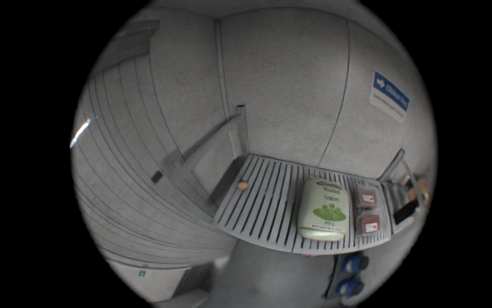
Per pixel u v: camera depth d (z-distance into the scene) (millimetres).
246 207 398
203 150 282
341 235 212
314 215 284
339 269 504
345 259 584
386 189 299
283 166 563
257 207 397
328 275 544
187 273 423
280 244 274
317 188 365
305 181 478
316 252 221
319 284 462
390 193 263
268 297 454
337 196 315
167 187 167
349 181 434
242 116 470
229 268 886
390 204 210
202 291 422
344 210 268
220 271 824
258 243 283
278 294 485
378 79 137
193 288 381
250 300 413
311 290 412
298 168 559
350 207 322
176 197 192
